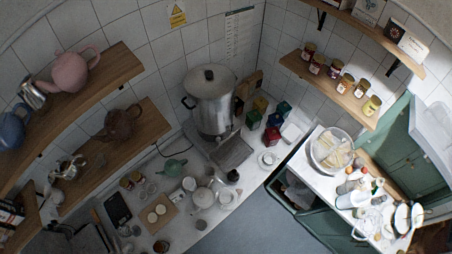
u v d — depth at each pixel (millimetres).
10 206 251
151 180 1016
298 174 976
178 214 910
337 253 1273
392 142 784
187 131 1048
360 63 679
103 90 366
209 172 1059
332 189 907
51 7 226
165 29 609
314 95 1067
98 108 599
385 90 632
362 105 696
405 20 363
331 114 1033
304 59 844
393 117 656
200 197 855
